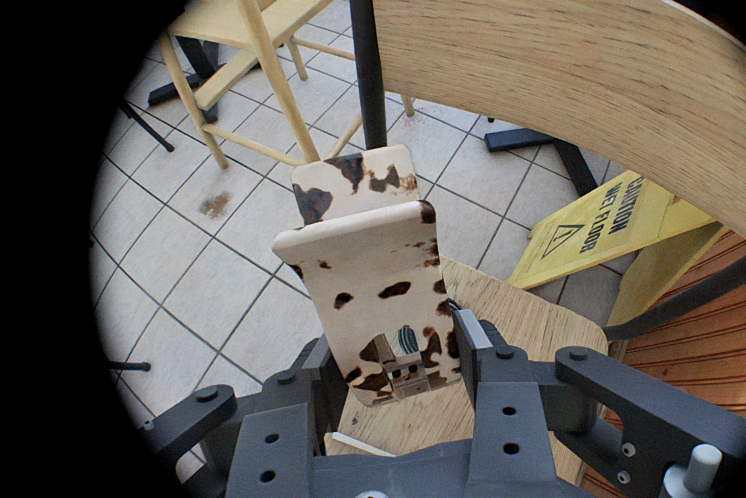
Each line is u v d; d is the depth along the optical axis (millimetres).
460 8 181
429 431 351
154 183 956
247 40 515
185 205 932
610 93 199
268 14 549
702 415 52
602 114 216
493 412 54
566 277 927
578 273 933
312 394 74
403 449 342
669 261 493
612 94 199
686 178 221
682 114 186
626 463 61
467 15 184
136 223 896
